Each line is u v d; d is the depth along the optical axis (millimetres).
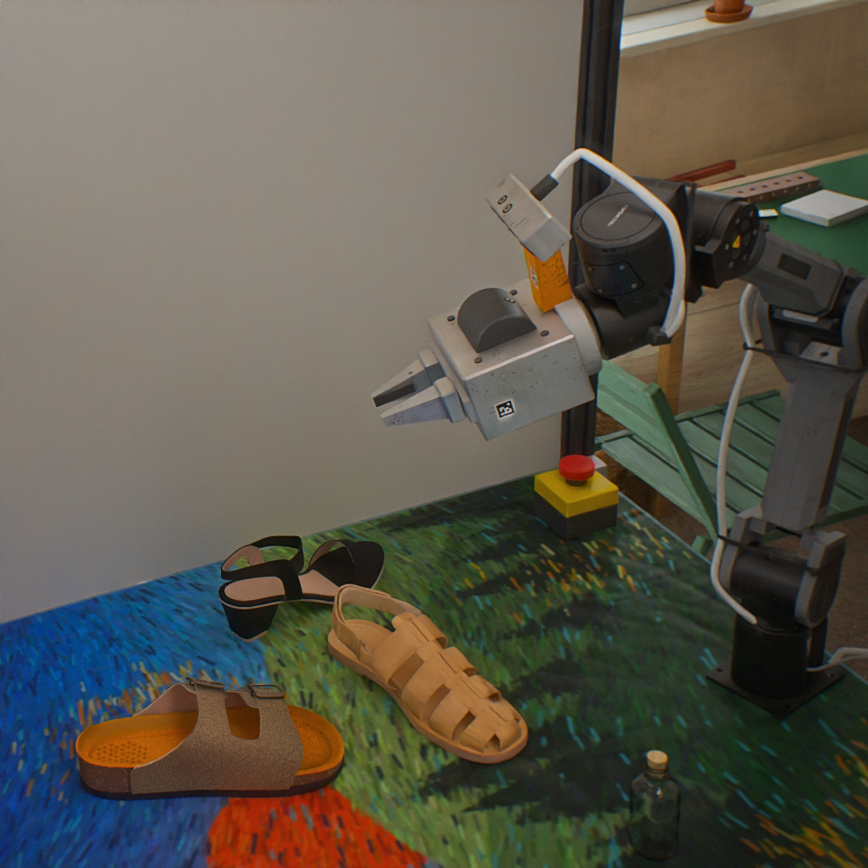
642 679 1497
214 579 1717
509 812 1356
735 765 1386
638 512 1755
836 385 1323
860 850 1292
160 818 1390
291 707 1470
